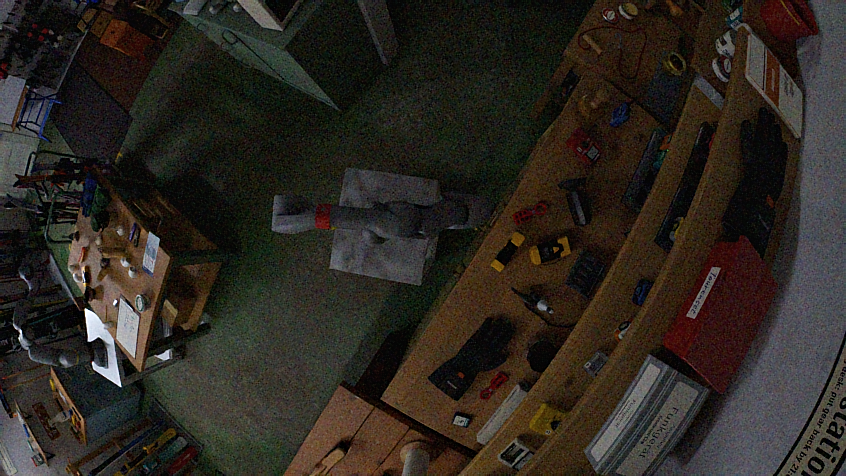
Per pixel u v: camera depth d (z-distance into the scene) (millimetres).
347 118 1971
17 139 1770
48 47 1608
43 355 881
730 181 412
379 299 1998
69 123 2176
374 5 1356
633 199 971
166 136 2064
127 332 1322
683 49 1026
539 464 448
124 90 2090
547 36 1873
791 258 365
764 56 371
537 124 1905
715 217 417
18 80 1338
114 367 1403
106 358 1397
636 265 719
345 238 1075
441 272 1971
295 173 2003
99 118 2124
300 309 2032
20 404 938
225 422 2115
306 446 1166
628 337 438
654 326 430
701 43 701
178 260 1419
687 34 1027
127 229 1300
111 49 2102
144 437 1846
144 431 2048
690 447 400
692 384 365
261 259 2037
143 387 2176
